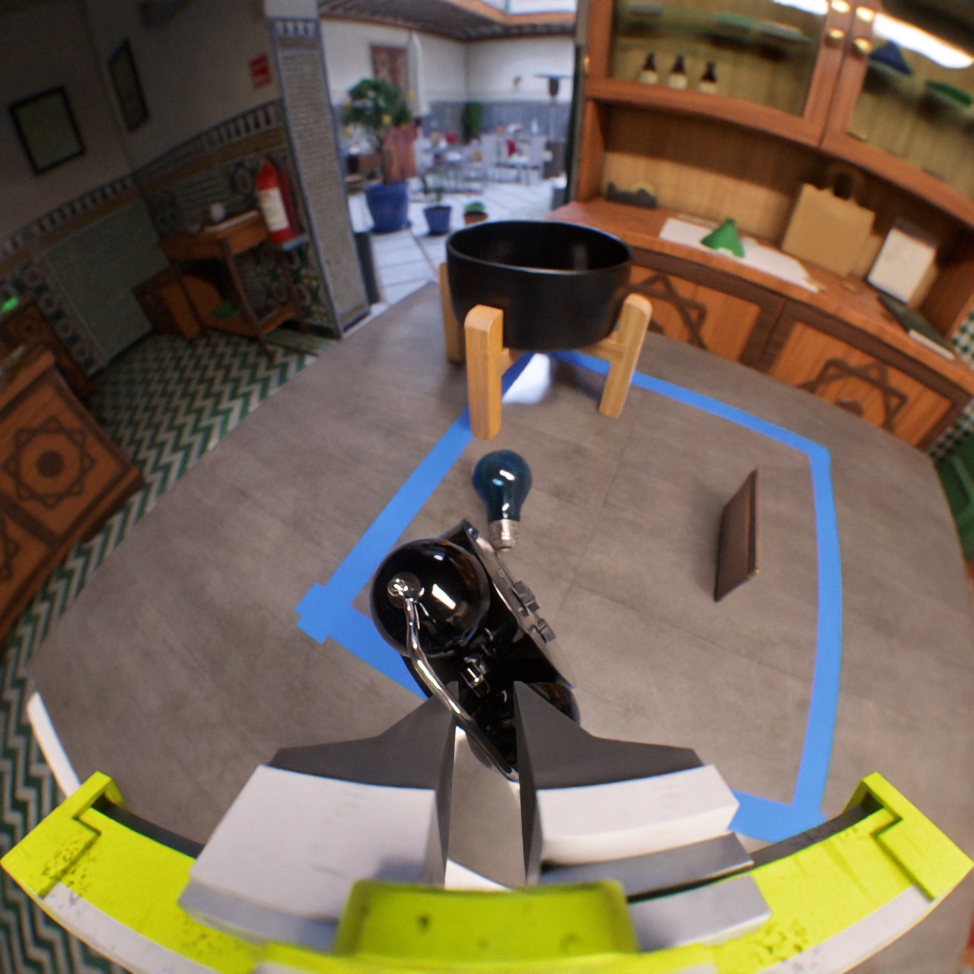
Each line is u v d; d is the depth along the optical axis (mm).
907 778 167
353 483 416
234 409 1694
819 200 567
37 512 932
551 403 493
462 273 340
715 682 268
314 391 527
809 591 310
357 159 4914
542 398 500
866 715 219
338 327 2030
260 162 1211
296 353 1986
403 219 3447
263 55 863
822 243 631
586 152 722
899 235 511
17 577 869
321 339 2067
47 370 843
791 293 562
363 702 272
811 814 179
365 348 595
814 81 340
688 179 779
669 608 315
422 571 126
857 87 295
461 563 131
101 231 1687
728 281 627
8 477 793
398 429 469
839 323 541
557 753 70
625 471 418
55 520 1015
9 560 829
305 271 1785
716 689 264
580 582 337
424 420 478
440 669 139
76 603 305
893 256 554
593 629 308
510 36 4923
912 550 321
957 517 551
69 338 1811
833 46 264
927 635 250
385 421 479
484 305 349
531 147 4866
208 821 194
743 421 472
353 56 3780
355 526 380
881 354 518
